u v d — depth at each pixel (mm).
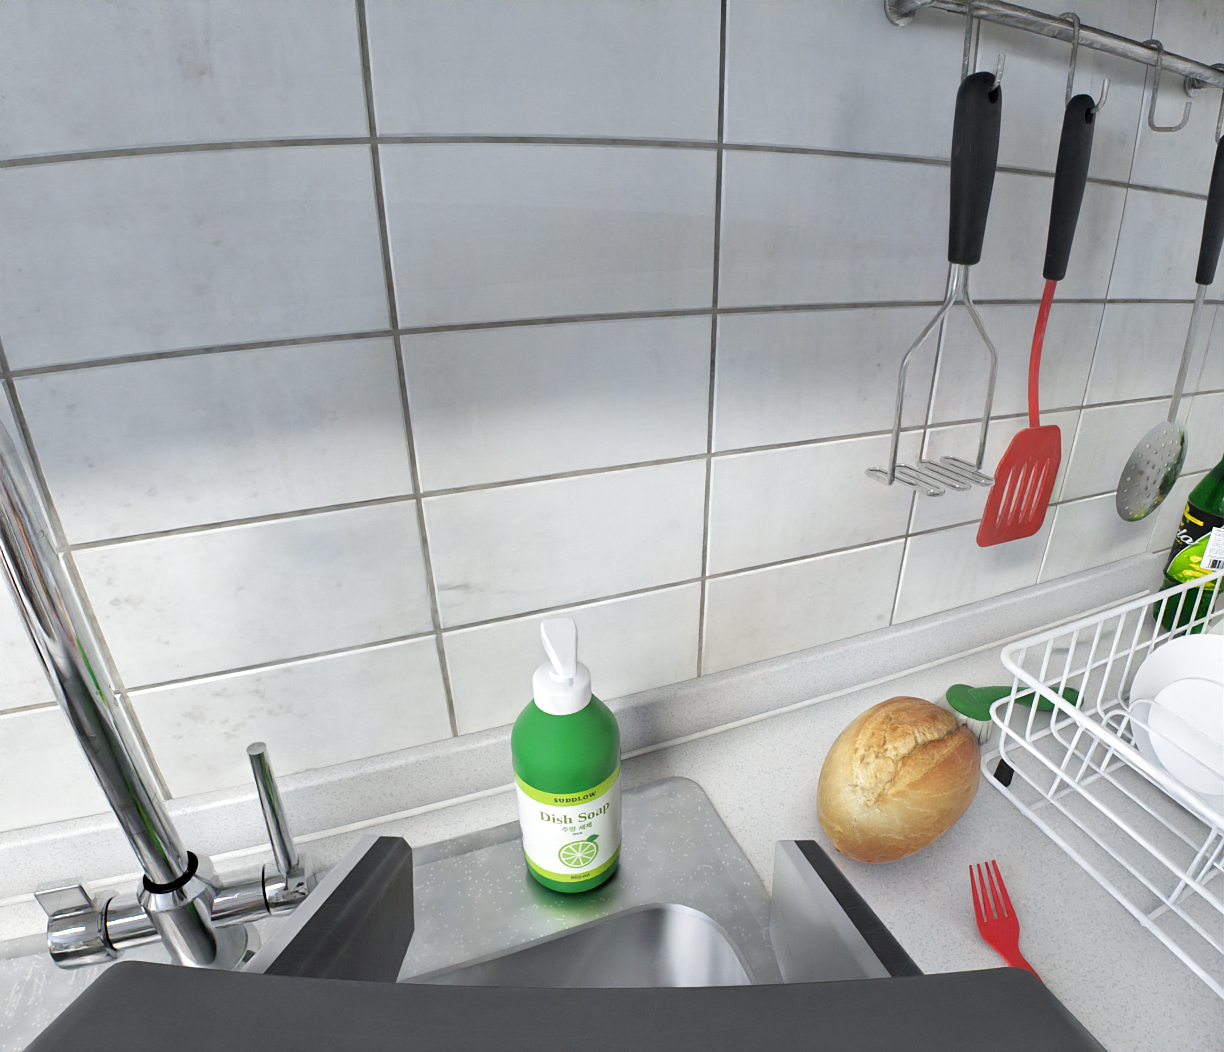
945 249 487
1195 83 504
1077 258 539
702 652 558
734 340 454
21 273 296
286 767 458
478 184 360
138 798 311
